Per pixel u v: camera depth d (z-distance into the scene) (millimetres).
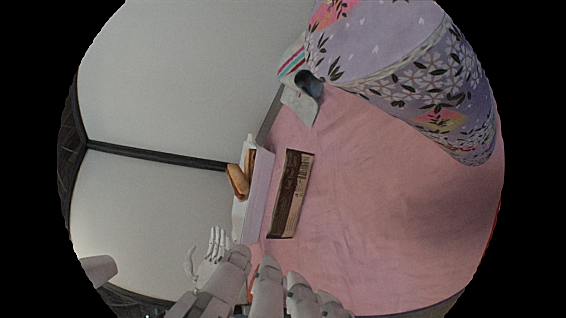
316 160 338
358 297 182
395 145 185
